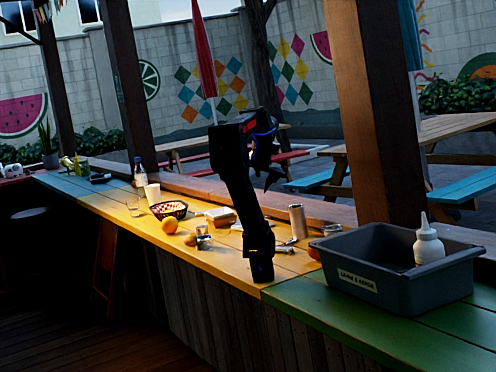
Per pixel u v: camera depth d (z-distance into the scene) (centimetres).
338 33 158.0
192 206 258.1
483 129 487.5
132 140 345.4
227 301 265.7
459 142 708.4
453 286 119.4
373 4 151.2
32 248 535.4
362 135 157.3
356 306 126.6
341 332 117.3
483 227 437.9
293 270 155.6
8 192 527.1
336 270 135.2
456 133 444.6
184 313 323.8
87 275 500.3
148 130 349.2
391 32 153.5
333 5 157.6
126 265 419.7
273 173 169.5
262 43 885.7
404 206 155.3
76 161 438.7
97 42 1081.7
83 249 552.1
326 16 161.2
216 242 195.2
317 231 187.8
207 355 303.6
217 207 247.0
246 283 153.2
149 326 368.8
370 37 150.8
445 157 523.4
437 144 740.3
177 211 234.7
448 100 717.4
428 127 485.1
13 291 464.9
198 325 307.1
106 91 1088.5
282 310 138.0
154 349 335.1
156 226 233.3
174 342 339.4
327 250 135.3
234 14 1199.2
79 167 438.9
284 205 208.4
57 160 516.3
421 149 476.5
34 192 536.1
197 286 297.2
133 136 345.6
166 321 353.5
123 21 343.0
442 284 118.3
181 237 209.7
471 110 687.6
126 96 343.9
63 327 393.5
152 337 351.7
